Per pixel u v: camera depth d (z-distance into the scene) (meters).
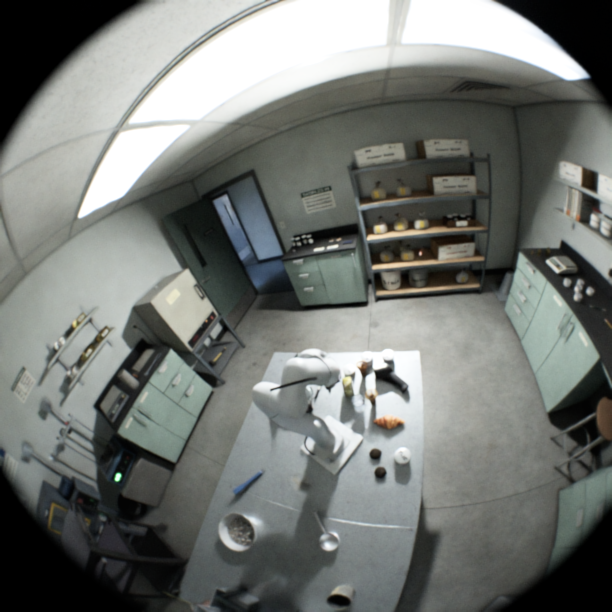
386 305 2.659
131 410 1.215
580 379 0.568
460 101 1.176
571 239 0.927
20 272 0.447
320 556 0.394
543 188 1.127
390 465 0.641
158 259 2.145
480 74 0.500
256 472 0.739
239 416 1.937
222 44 0.258
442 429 1.299
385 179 2.102
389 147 1.576
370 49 0.460
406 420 0.769
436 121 1.457
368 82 0.905
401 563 0.302
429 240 2.452
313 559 0.386
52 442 0.536
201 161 1.819
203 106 0.677
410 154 1.820
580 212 0.622
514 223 1.866
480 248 2.278
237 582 0.279
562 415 0.799
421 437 0.688
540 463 0.665
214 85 0.521
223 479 0.723
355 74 0.766
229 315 3.153
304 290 2.761
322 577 0.312
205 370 2.446
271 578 0.313
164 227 2.198
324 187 2.338
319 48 0.435
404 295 2.705
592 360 0.481
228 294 3.163
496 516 0.570
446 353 1.826
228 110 0.879
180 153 1.229
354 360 1.115
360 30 0.301
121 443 1.169
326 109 1.479
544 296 1.051
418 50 0.418
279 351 2.566
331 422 0.855
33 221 0.327
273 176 2.357
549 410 0.840
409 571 0.501
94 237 1.300
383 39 0.358
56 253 0.887
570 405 0.749
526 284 1.282
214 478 1.398
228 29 0.188
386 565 0.311
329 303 2.883
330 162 2.112
